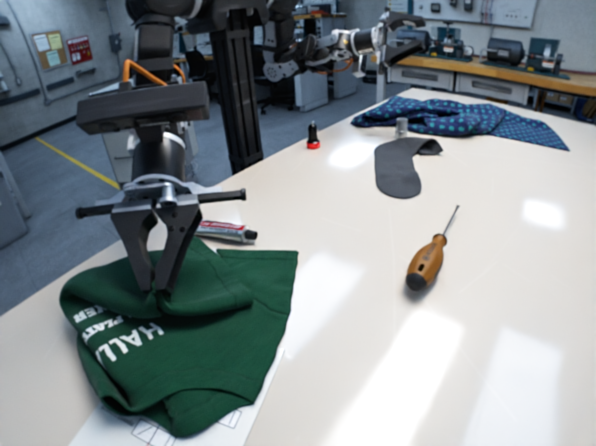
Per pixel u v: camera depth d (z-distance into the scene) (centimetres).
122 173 205.0
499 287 32.0
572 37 163.0
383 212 46.3
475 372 24.3
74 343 29.2
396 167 57.5
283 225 45.3
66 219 216.9
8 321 31.4
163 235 45.3
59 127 531.6
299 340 29.3
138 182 28.5
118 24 556.8
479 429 20.0
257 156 76.2
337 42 65.8
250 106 69.5
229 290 32.6
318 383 25.4
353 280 35.4
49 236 198.4
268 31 72.2
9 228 190.9
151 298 25.7
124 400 22.6
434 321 29.6
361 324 30.3
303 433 21.8
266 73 83.3
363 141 70.9
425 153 62.2
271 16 67.9
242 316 30.9
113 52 574.5
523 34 180.8
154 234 45.7
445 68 171.8
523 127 76.8
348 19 587.6
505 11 178.7
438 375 24.7
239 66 63.2
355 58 70.1
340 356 27.5
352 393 24.3
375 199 49.5
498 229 40.7
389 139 71.2
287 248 41.0
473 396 22.4
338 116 370.6
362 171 58.0
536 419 19.6
